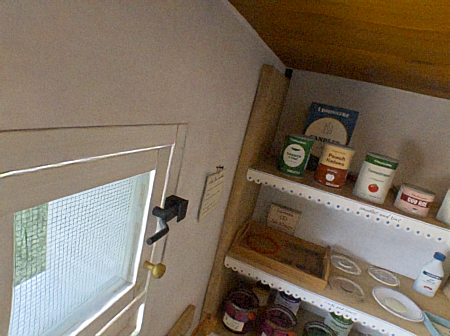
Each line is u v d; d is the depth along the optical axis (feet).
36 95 0.615
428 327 2.173
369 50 1.592
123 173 0.999
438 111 2.592
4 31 0.518
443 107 2.572
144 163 1.101
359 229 3.033
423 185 2.736
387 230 2.929
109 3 0.718
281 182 2.277
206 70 1.335
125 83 0.864
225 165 2.088
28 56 0.571
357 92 2.833
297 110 3.077
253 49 1.885
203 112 1.441
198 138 1.480
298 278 2.446
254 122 2.270
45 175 0.707
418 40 1.194
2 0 0.505
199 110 1.391
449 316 2.412
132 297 1.352
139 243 1.292
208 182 1.770
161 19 0.928
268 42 2.004
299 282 2.428
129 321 1.561
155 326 1.744
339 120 2.621
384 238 2.952
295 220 3.106
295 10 1.214
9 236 0.671
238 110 1.977
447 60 1.388
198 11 1.119
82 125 0.761
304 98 3.030
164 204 1.351
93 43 0.714
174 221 1.520
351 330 3.178
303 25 1.413
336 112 2.618
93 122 0.794
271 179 2.304
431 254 2.801
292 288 2.389
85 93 0.739
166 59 1.019
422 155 2.701
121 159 0.965
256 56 1.994
